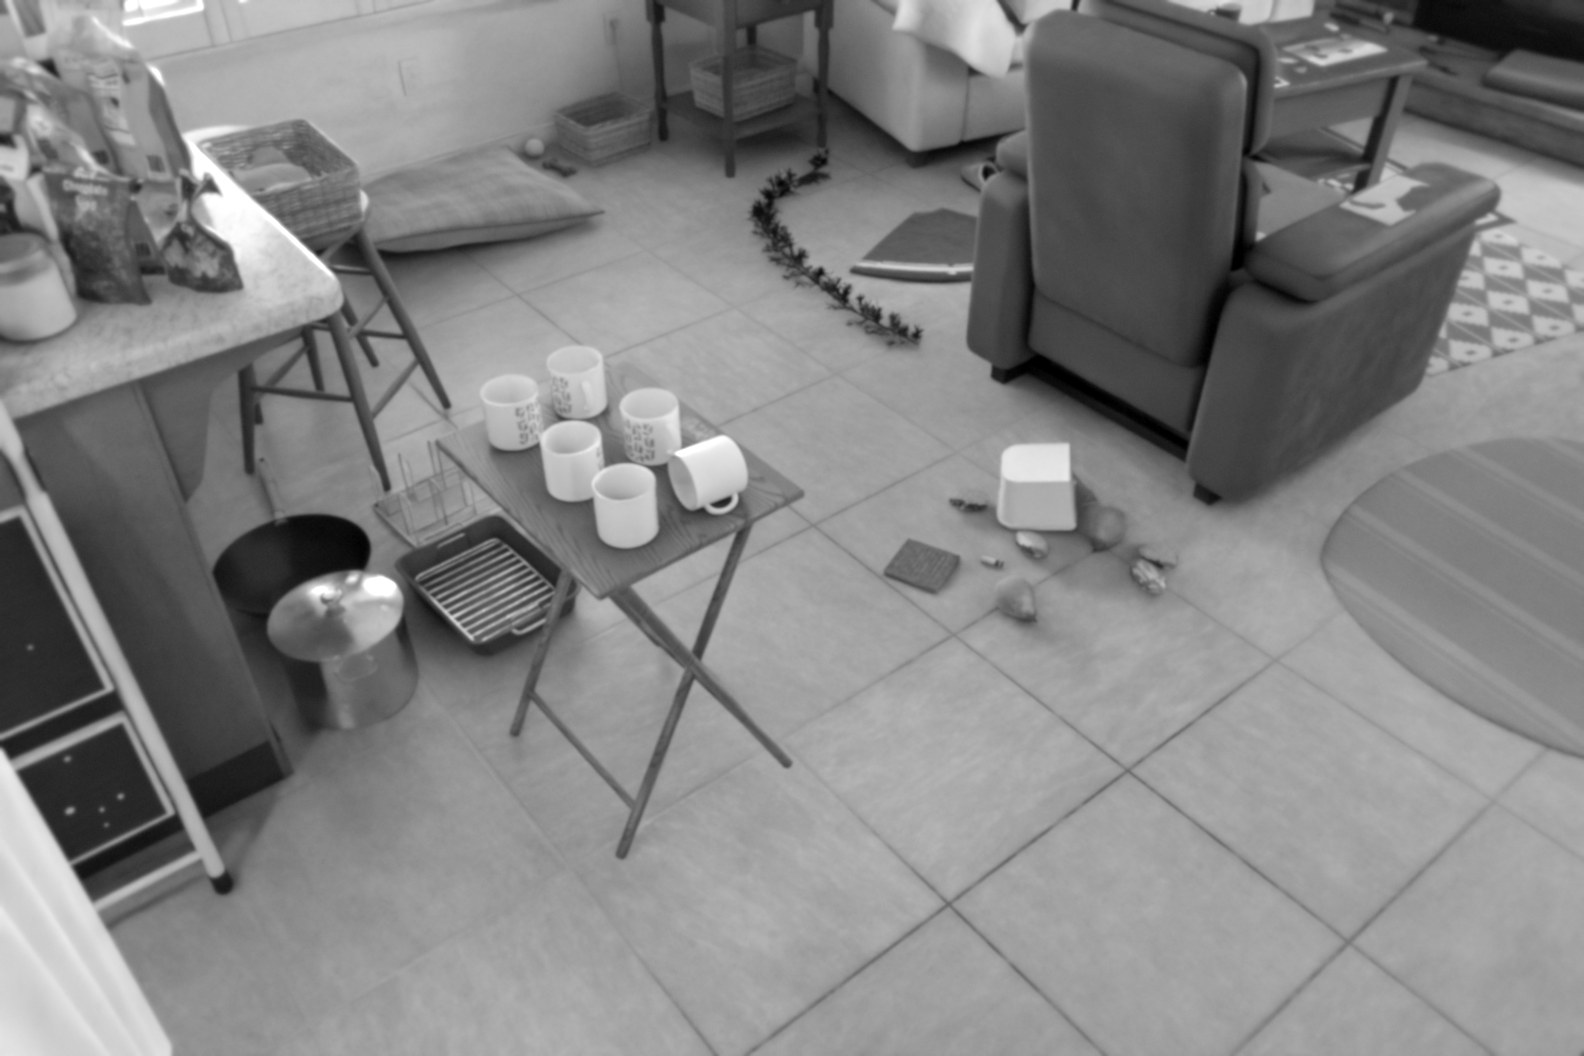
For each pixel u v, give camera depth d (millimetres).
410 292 3727
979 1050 1909
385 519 2886
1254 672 2524
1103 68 2478
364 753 2360
